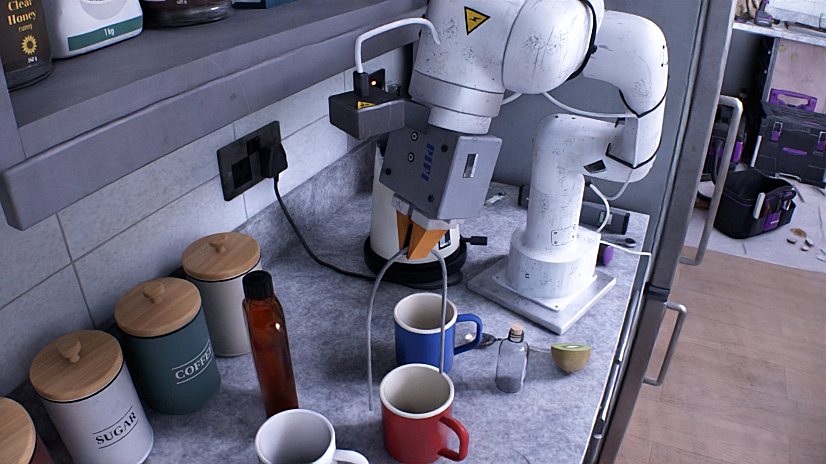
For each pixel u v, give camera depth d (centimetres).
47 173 29.3
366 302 92.1
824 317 229.4
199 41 43.9
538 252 88.5
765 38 397.6
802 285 251.0
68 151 30.3
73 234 64.2
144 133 35.3
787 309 235.3
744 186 307.4
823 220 305.1
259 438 57.1
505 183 133.7
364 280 97.3
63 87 33.8
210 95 39.9
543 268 87.4
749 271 261.7
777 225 290.0
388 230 94.2
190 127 38.9
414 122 45.1
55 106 30.4
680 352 213.7
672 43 103.9
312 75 50.7
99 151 32.4
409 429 61.2
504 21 41.5
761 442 173.0
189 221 82.4
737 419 182.7
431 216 49.2
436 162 46.6
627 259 103.6
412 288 95.2
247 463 64.6
